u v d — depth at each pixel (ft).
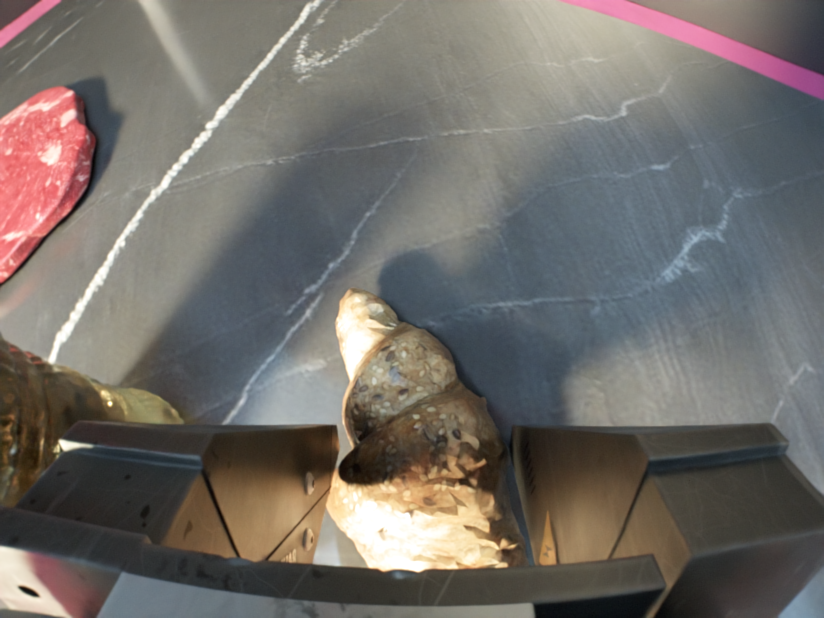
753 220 0.661
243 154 0.792
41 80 1.029
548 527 0.309
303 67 0.885
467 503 0.397
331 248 0.692
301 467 0.328
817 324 0.578
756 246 0.641
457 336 0.619
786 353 0.566
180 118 0.858
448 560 0.387
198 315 0.663
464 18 0.922
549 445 0.322
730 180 0.697
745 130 0.746
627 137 0.746
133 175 0.803
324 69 0.876
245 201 0.745
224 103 0.861
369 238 0.694
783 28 0.786
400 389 0.466
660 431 0.197
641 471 0.175
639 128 0.754
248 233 0.716
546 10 0.925
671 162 0.719
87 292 0.700
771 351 0.570
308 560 0.334
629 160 0.724
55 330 0.675
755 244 0.643
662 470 0.171
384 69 0.859
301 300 0.659
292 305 0.657
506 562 0.399
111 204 0.778
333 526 0.530
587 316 0.617
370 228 0.701
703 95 0.788
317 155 0.774
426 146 0.762
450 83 0.827
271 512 0.257
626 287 0.630
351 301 0.555
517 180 0.719
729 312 0.601
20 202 0.741
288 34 0.948
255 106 0.846
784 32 0.792
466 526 0.396
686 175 0.706
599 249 0.658
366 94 0.831
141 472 0.171
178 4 1.095
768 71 0.826
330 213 0.719
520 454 0.422
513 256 0.663
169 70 0.943
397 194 0.724
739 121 0.756
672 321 0.603
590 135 0.752
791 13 0.754
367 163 0.756
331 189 0.739
